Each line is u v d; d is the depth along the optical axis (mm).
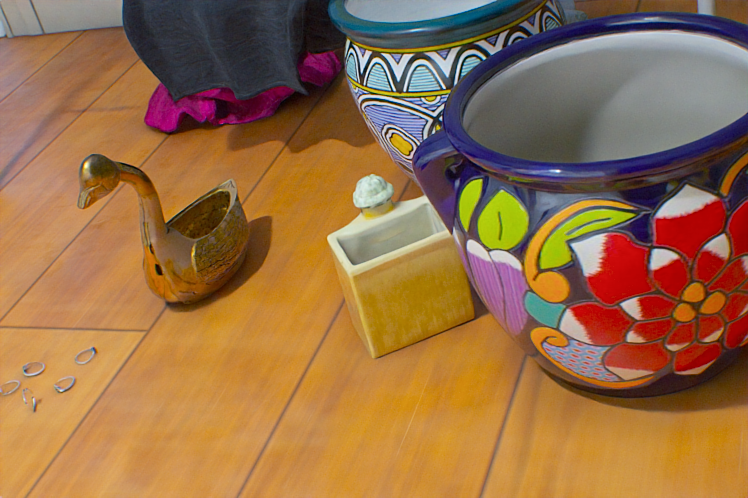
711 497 759
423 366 949
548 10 1046
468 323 985
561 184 734
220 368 1015
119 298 1160
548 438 843
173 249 1073
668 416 832
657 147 965
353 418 914
